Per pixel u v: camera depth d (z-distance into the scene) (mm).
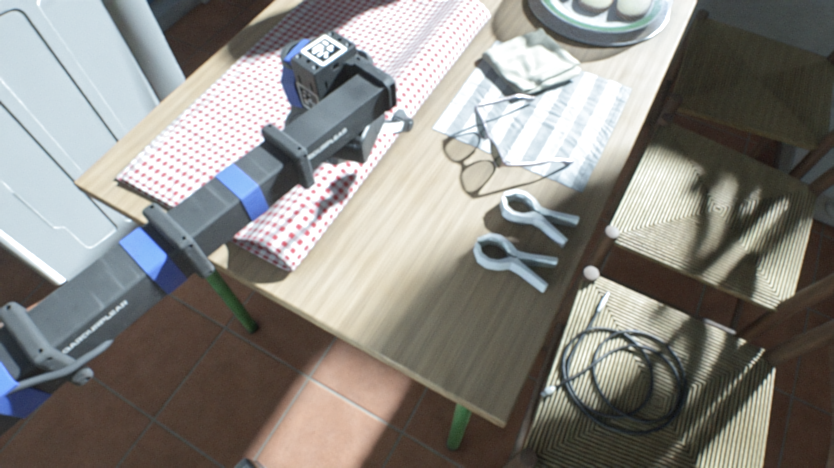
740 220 1172
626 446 931
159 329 1507
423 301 750
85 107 1283
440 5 1070
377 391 1417
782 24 1727
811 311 1535
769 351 994
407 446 1344
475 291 758
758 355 1009
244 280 770
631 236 1151
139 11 1235
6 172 1235
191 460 1325
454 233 809
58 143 1288
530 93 953
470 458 1329
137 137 911
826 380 1428
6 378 315
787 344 949
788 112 1342
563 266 779
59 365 334
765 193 1208
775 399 1403
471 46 1032
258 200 411
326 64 453
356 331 727
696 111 1348
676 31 1058
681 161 1257
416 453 1335
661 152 1270
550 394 964
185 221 384
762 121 1326
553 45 1004
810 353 1469
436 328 729
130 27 1243
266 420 1377
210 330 1506
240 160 413
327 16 1066
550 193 848
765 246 1136
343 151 517
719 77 1410
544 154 889
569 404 962
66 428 1363
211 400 1403
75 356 353
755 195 1209
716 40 1487
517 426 1370
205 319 1524
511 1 1107
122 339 1491
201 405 1396
